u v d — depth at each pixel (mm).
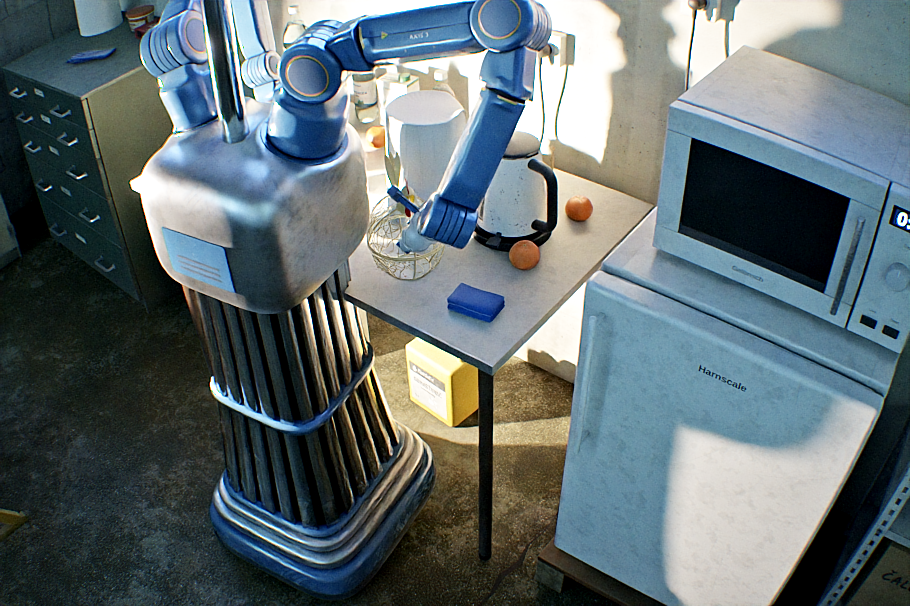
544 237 1693
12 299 2890
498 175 1599
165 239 1377
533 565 1960
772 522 1307
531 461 2231
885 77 1321
